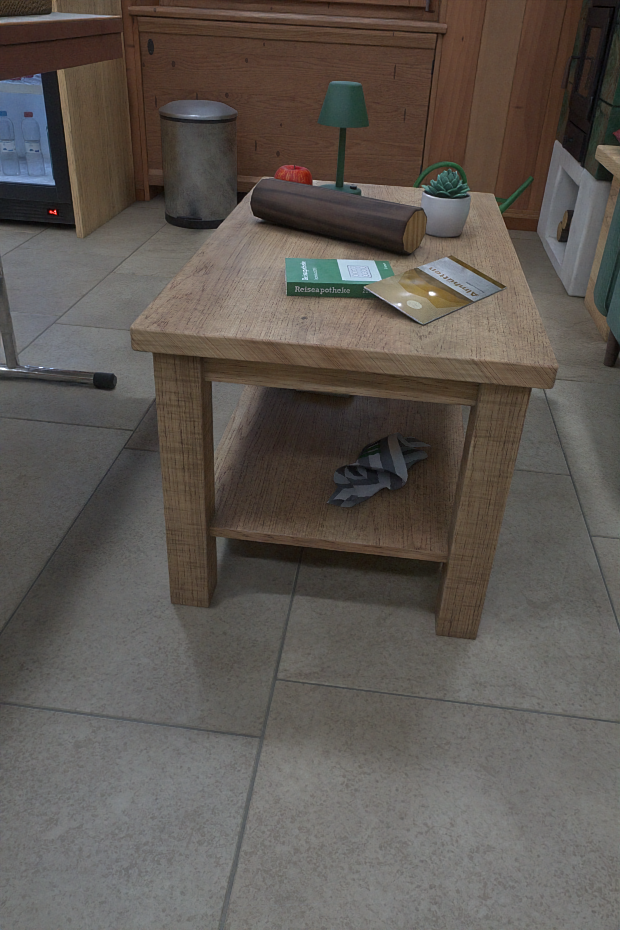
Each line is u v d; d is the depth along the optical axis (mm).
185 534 1063
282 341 870
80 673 1016
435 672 1047
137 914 756
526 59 2809
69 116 2516
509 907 779
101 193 2851
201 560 1085
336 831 841
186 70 2968
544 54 2794
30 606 1120
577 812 875
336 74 2912
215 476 1187
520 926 763
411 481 1201
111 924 747
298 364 882
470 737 957
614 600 1192
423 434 1333
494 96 2886
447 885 795
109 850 810
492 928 760
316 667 1045
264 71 2937
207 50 2922
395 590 1188
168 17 2870
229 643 1076
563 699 1017
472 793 890
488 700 1010
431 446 1298
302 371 930
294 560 1240
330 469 1220
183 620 1110
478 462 945
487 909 776
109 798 862
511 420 909
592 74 2336
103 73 2755
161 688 1001
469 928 759
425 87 2899
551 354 873
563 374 1918
